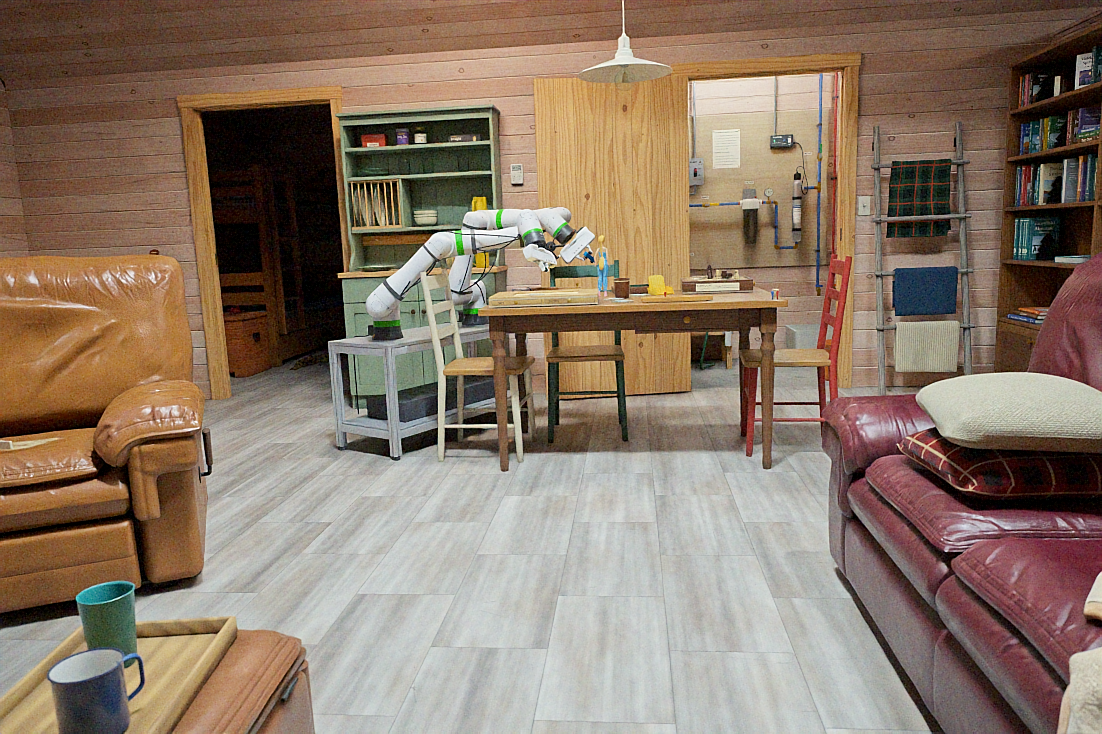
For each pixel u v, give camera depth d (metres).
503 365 3.522
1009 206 4.632
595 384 5.123
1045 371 2.102
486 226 4.302
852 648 1.971
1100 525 1.512
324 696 1.855
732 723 1.690
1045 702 1.124
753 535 2.728
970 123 4.830
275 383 6.237
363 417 4.157
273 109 7.901
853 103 4.867
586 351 4.127
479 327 4.388
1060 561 1.335
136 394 2.511
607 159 4.907
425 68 5.120
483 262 4.879
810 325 6.374
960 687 1.429
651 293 3.854
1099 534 1.501
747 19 4.791
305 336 7.705
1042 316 4.363
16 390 2.617
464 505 3.161
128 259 2.851
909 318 5.058
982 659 1.313
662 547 2.656
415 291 4.932
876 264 4.838
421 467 3.724
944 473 1.671
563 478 3.463
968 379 1.786
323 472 3.708
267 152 8.881
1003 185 4.869
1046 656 1.141
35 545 2.248
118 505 2.312
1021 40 4.725
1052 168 4.287
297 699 1.312
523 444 4.067
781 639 2.028
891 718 1.685
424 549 2.723
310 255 9.025
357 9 4.774
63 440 2.451
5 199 5.420
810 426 4.196
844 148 4.931
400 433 3.862
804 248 6.305
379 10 4.778
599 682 1.866
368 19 4.847
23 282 2.664
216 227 8.059
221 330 5.628
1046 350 2.128
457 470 3.651
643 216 4.989
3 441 2.353
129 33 4.992
